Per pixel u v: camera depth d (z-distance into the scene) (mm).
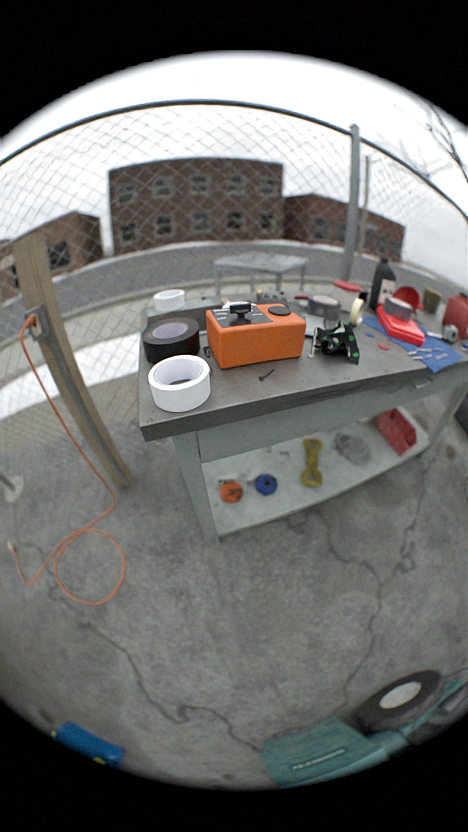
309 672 587
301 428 596
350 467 1175
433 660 437
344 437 1317
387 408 711
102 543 1009
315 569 963
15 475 1216
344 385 458
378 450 1247
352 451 1180
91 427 893
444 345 661
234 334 421
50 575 812
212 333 461
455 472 1279
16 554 827
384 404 666
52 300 563
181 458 527
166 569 958
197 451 528
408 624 663
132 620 750
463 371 767
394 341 612
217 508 1029
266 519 994
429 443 1272
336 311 664
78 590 799
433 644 517
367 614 761
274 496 1073
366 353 542
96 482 1265
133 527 1096
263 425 540
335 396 472
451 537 953
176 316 666
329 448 1264
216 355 470
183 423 391
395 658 540
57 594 747
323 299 716
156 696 466
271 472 1164
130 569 935
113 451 1095
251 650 692
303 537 1084
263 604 854
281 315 462
